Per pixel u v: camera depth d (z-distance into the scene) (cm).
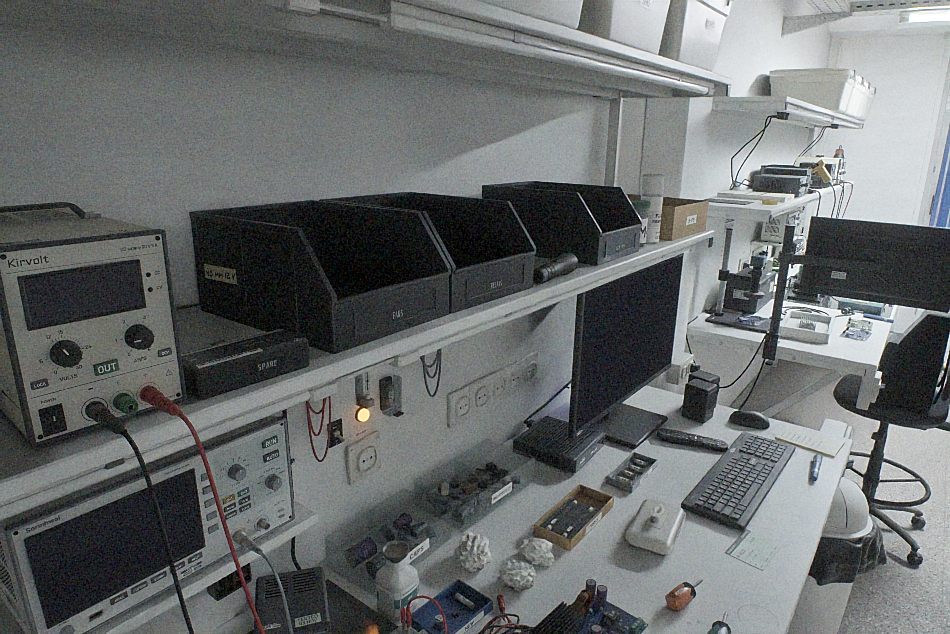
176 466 66.9
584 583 107.7
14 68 67.2
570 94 164.6
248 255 76.0
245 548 77.1
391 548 99.1
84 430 48.9
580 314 133.4
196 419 54.8
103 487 61.5
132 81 77.6
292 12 58.8
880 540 209.4
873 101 453.5
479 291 90.7
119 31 71.2
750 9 278.7
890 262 217.6
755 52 297.1
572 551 116.2
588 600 100.4
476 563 109.5
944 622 224.3
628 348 157.7
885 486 316.8
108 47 74.5
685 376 229.5
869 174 465.6
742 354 395.6
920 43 428.0
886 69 444.0
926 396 242.8
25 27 67.2
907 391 246.6
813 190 295.0
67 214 60.2
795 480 141.3
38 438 46.4
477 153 137.3
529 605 102.4
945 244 207.8
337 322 69.3
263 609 87.4
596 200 140.1
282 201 99.2
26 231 49.7
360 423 114.1
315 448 106.2
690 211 158.5
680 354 235.5
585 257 121.9
